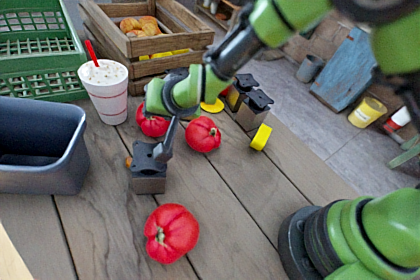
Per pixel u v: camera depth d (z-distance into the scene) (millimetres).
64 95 496
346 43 1898
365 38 1772
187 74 527
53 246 321
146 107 331
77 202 370
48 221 341
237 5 2596
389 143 2114
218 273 350
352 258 276
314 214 370
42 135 360
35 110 326
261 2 171
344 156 1815
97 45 640
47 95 476
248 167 512
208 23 3045
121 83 411
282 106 2091
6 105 316
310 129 1953
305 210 416
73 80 566
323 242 308
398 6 123
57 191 354
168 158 321
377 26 141
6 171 259
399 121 1960
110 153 449
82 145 360
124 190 404
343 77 2020
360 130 2144
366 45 1784
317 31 2415
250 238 401
